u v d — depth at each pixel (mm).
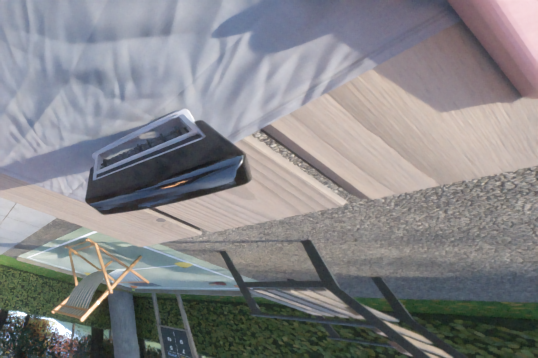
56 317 4596
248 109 107
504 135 95
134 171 100
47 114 134
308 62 85
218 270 2100
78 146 154
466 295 1513
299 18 75
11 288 4596
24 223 1983
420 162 115
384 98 92
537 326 1621
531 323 1650
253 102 103
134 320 4471
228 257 1586
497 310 1623
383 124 101
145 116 122
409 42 75
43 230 2063
